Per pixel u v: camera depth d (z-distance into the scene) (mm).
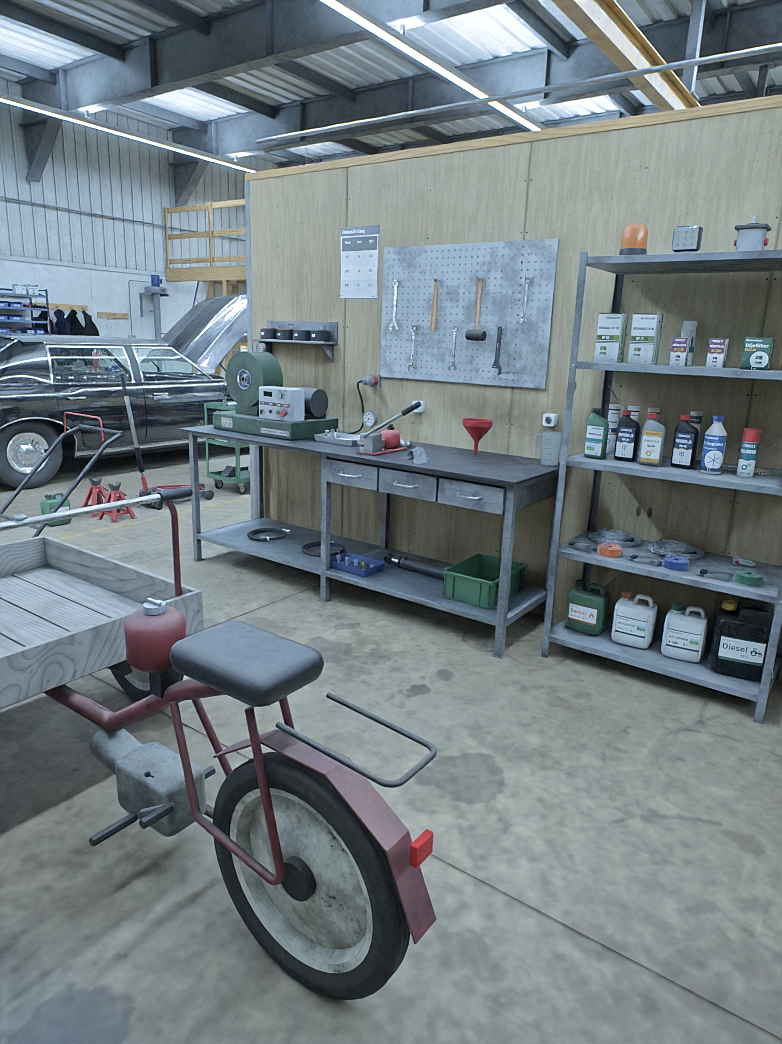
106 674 3115
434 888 1969
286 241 4555
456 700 3003
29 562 2951
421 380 4151
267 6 7416
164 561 4665
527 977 1704
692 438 3003
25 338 6565
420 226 3959
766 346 2733
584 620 3425
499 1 6102
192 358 8555
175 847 2089
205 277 12303
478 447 4012
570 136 3387
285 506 5030
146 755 1930
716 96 9773
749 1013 1632
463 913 1887
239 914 1755
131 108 10845
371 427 3721
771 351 2767
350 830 1447
